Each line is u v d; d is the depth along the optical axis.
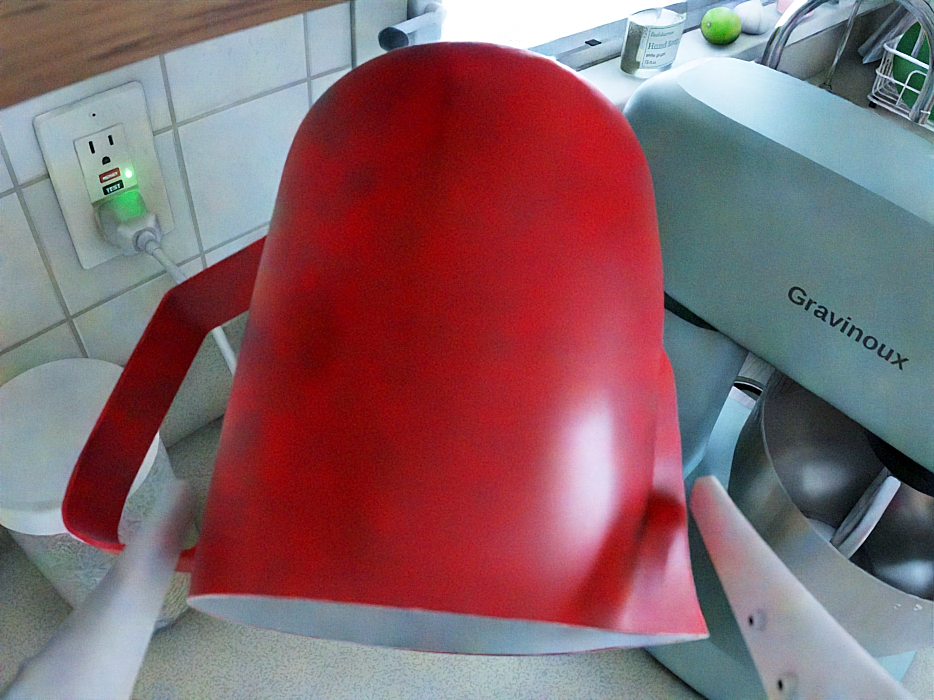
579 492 0.104
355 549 0.093
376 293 0.110
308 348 0.110
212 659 0.465
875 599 0.341
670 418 0.133
